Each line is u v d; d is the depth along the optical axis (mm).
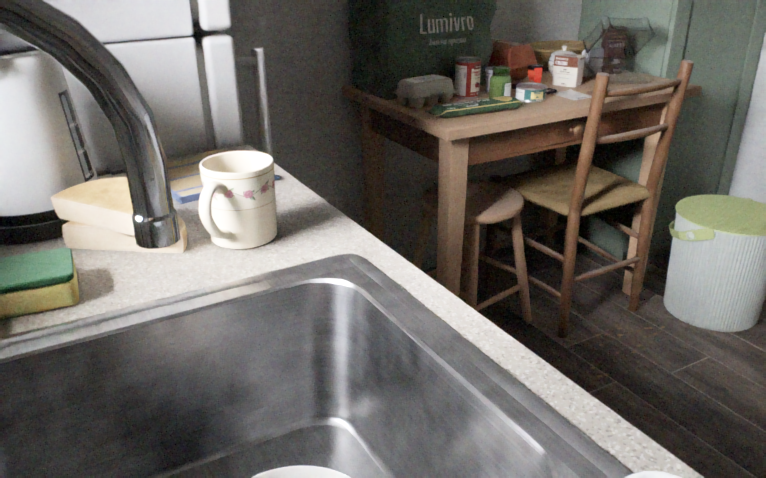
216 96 1123
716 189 2755
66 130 821
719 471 1716
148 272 744
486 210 2071
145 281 726
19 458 627
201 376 695
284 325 725
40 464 640
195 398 700
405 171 2474
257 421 746
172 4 1037
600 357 2158
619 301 2471
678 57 2340
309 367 757
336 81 2204
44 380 618
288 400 758
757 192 2697
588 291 2537
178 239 410
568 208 2099
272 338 723
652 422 1882
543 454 490
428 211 2119
